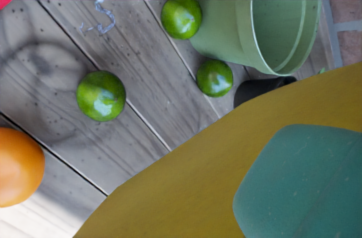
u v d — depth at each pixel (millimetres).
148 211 95
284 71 328
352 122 68
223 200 70
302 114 92
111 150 333
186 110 398
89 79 258
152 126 365
